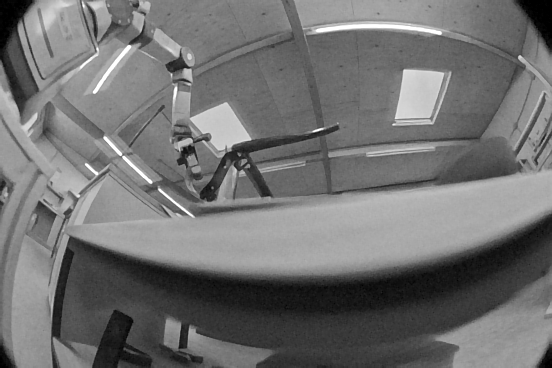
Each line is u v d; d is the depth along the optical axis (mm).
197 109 2330
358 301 67
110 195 562
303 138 580
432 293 54
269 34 1379
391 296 62
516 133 865
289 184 4460
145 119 2348
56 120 1567
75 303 289
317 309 71
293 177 4147
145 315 600
